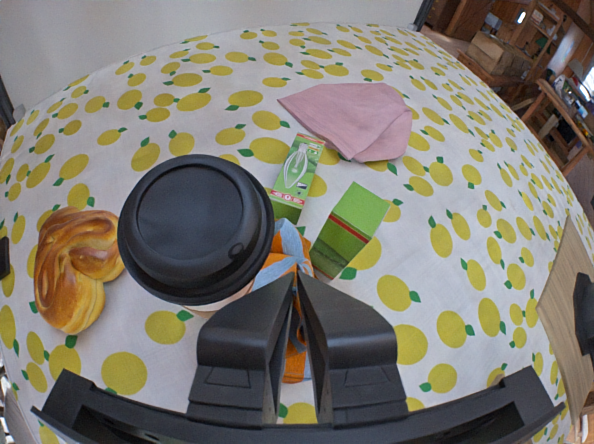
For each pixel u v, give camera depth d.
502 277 0.335
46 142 0.311
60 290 0.181
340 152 0.368
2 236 0.218
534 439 0.190
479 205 0.397
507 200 0.424
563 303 0.318
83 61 0.377
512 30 4.081
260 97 0.422
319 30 0.621
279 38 0.554
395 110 0.375
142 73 0.423
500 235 0.375
